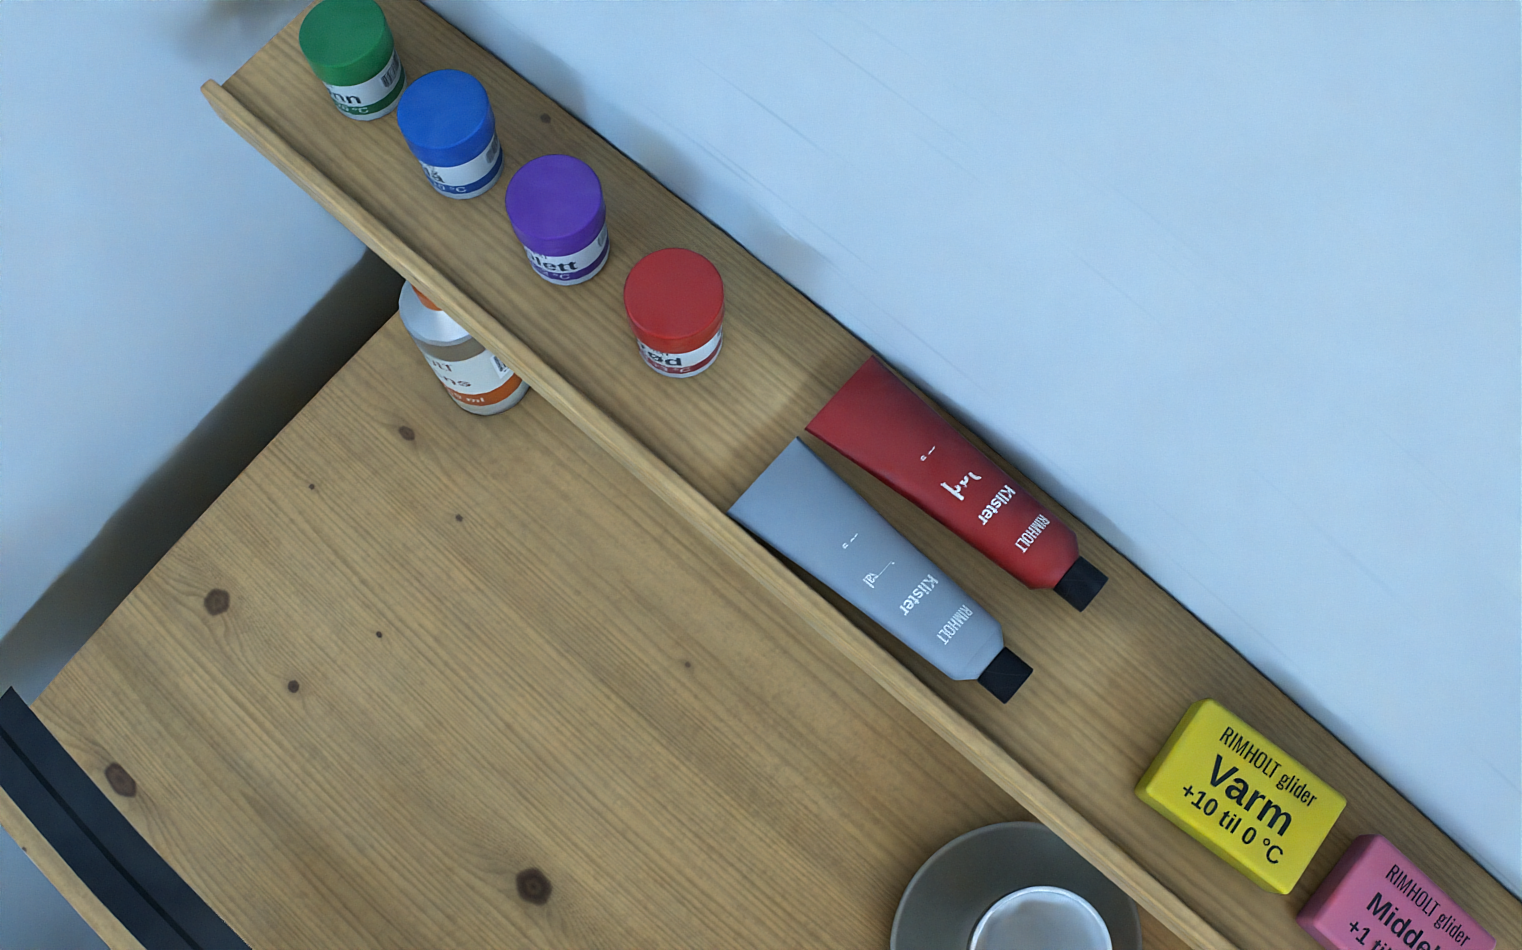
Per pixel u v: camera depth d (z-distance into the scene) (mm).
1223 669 517
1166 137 297
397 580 839
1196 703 503
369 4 533
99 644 829
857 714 819
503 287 555
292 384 983
